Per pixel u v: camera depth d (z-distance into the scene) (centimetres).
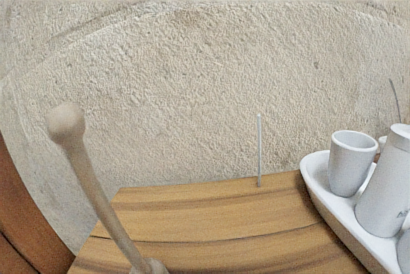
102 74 16.4
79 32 14.4
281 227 11.5
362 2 11.4
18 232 6.3
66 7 12.8
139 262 6.4
